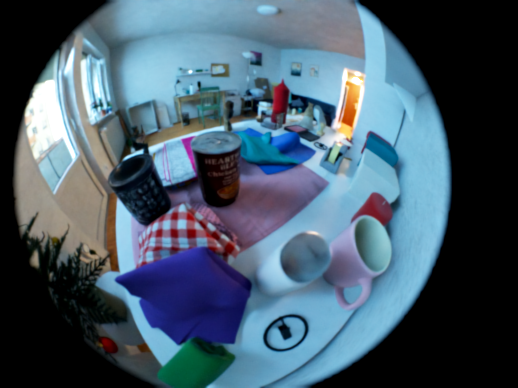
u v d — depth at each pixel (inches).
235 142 7.36
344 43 39.89
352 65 62.41
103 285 10.66
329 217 8.39
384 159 9.49
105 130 42.80
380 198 5.62
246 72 126.19
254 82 139.88
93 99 39.68
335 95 101.88
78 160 27.37
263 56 119.69
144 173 6.40
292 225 8.23
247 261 6.62
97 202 37.30
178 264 4.17
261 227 8.22
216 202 9.07
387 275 2.78
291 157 14.43
